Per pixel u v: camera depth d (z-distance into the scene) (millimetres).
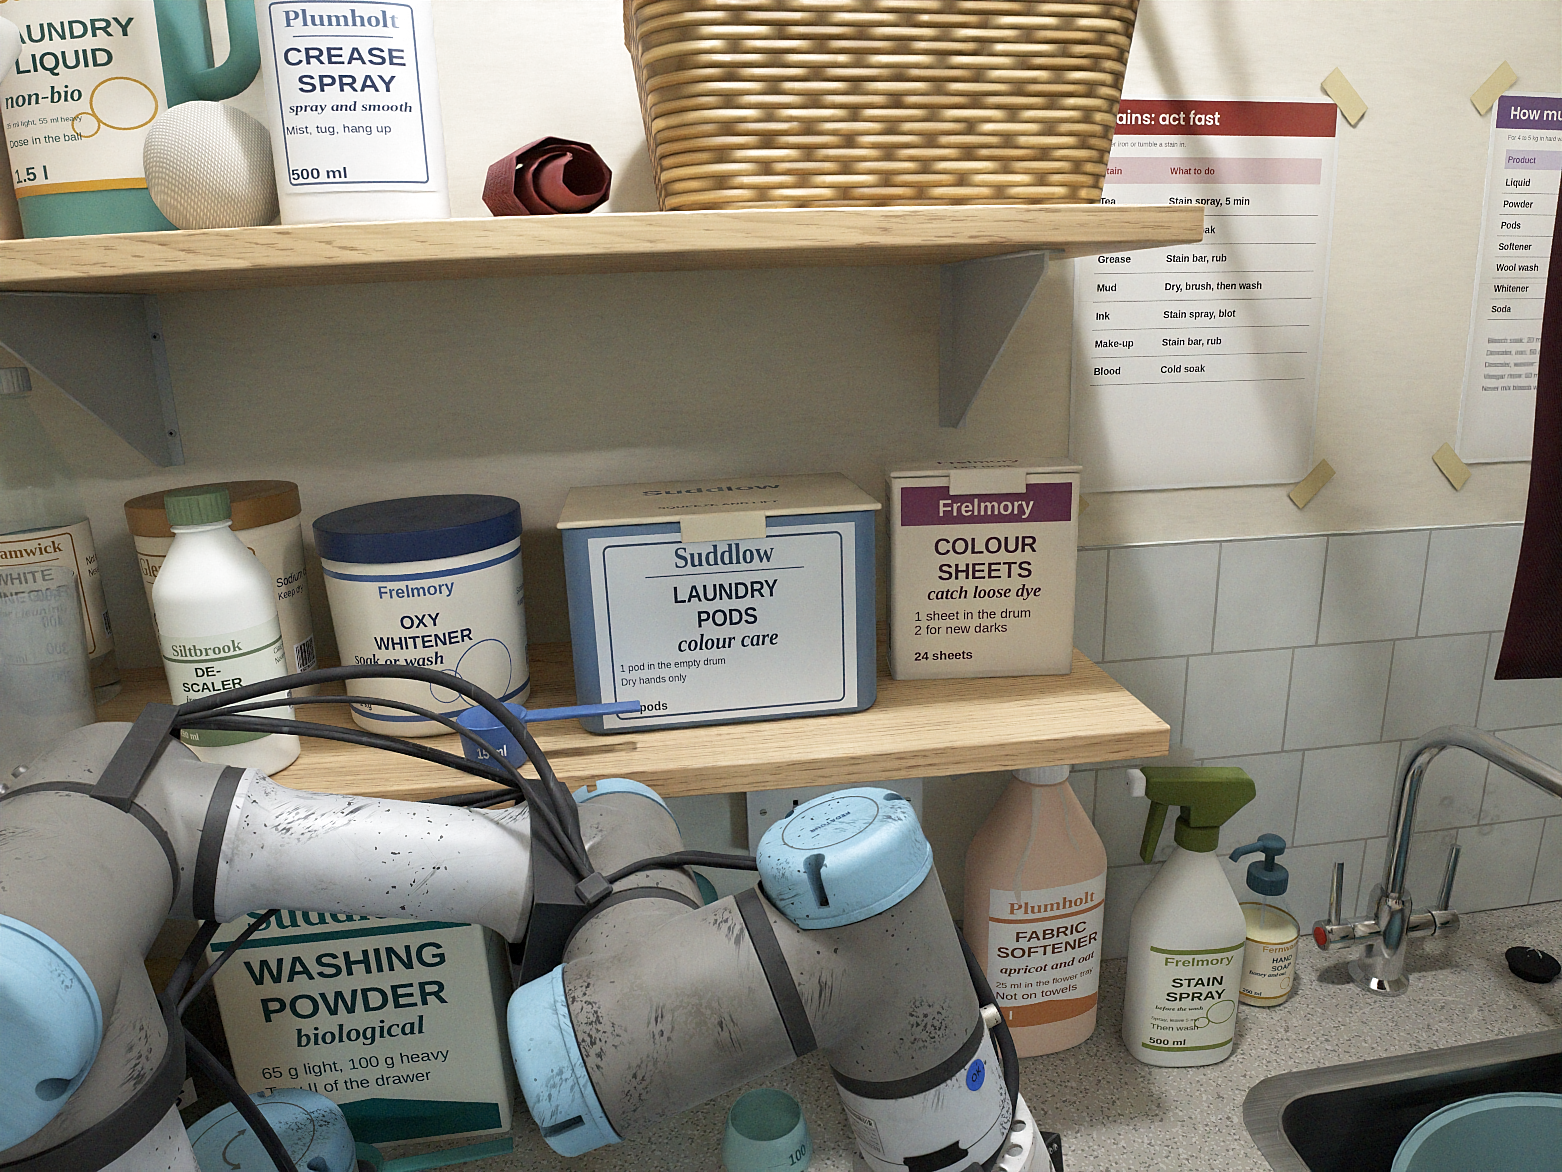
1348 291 809
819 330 768
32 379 710
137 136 560
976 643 690
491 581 625
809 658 627
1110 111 550
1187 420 819
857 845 347
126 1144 306
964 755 596
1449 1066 783
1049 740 600
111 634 700
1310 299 805
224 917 390
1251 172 773
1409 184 792
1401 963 874
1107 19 526
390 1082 732
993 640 690
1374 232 799
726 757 587
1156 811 764
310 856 397
